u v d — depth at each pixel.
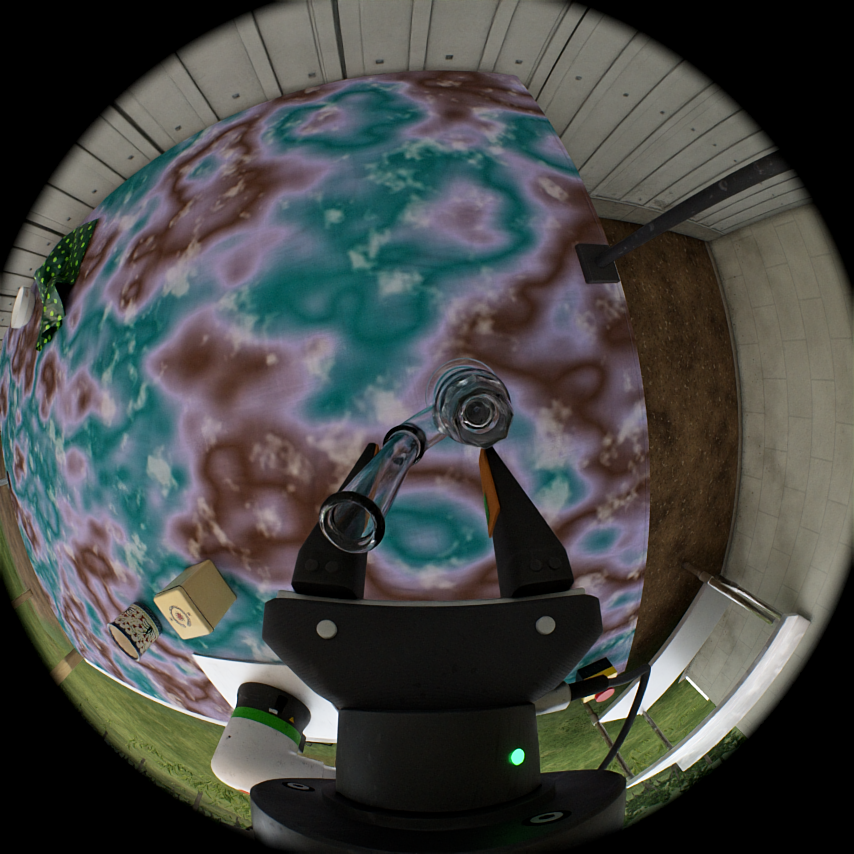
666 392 1.219
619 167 0.706
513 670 0.066
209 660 0.398
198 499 0.383
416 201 0.368
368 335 0.381
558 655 0.068
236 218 0.351
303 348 0.377
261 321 0.370
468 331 0.388
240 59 0.184
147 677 0.405
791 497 0.844
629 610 0.449
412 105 0.347
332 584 0.088
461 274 0.382
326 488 0.394
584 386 0.404
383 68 0.342
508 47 0.271
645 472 0.423
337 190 0.359
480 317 0.388
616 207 1.010
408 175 0.363
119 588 0.383
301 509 0.394
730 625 1.172
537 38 0.222
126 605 0.387
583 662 0.454
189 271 0.353
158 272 0.346
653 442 1.234
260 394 0.378
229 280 0.360
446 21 0.199
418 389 0.391
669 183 0.724
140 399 0.363
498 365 0.394
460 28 0.221
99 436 0.359
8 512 0.920
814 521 0.608
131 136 0.207
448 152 0.362
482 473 0.149
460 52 0.302
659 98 0.290
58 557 0.361
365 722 0.050
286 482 0.390
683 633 1.098
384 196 0.365
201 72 0.163
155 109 0.185
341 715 0.057
